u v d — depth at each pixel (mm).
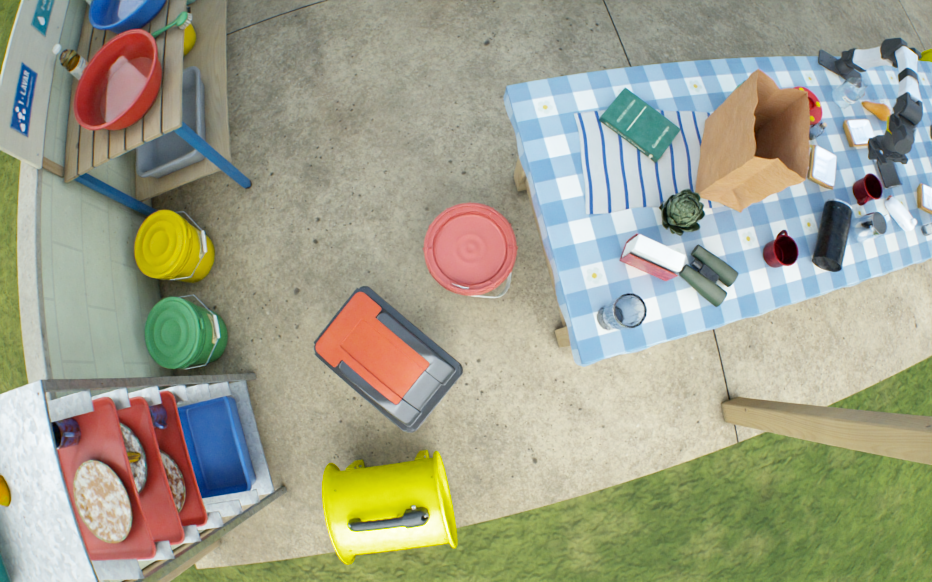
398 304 2173
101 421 1111
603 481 2180
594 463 2183
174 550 1640
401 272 2184
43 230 1255
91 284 1536
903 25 2557
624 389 2215
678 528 2217
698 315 1489
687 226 1425
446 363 1705
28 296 1186
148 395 1293
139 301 1888
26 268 1191
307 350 2130
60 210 1365
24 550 737
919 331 2364
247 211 2152
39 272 1213
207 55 1969
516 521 2141
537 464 2166
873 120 1607
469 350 2181
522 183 2139
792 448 2254
